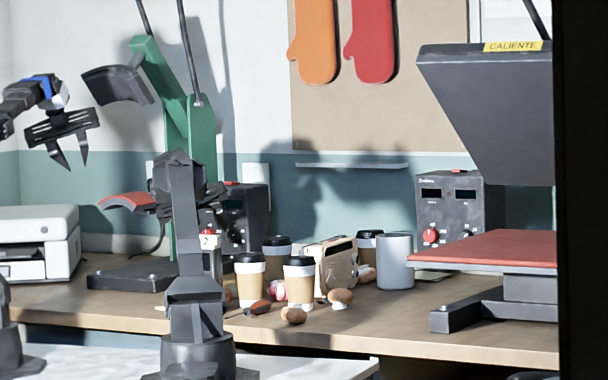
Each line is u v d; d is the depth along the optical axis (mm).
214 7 3834
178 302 2720
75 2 4058
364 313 3116
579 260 1133
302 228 3772
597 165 1118
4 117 2904
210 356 2664
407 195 3613
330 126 3681
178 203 2836
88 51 4053
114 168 4051
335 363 2849
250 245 3581
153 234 4009
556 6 1121
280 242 3423
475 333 2881
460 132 3064
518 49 2822
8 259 3602
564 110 1128
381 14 3533
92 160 4086
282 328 2996
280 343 2987
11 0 4169
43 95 3118
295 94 3722
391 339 2860
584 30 1112
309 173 3745
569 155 1128
